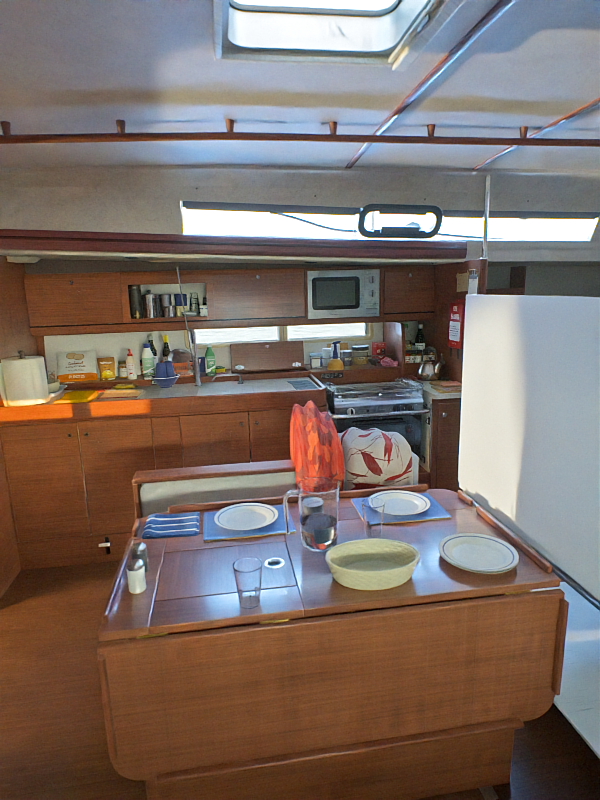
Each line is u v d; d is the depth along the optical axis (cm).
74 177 247.1
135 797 153.4
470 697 133.4
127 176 250.4
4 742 173.6
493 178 278.1
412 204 285.0
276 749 128.1
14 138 183.7
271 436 286.4
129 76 152.5
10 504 273.4
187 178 256.2
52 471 272.9
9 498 272.7
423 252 297.4
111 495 280.4
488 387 172.4
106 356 340.1
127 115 183.6
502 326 161.6
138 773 123.7
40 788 157.1
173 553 151.2
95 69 146.6
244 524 166.2
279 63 138.3
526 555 144.3
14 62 139.6
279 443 288.0
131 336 343.1
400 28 130.7
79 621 236.5
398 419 302.3
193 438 280.2
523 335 150.8
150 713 120.7
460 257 302.9
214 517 168.6
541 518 147.6
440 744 147.0
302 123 199.2
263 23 133.0
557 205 298.0
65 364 326.3
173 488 201.5
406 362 350.0
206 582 135.7
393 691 129.5
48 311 316.3
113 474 278.0
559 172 278.2
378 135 202.0
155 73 151.4
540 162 263.6
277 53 136.5
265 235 283.3
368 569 138.9
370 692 128.5
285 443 288.5
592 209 303.2
